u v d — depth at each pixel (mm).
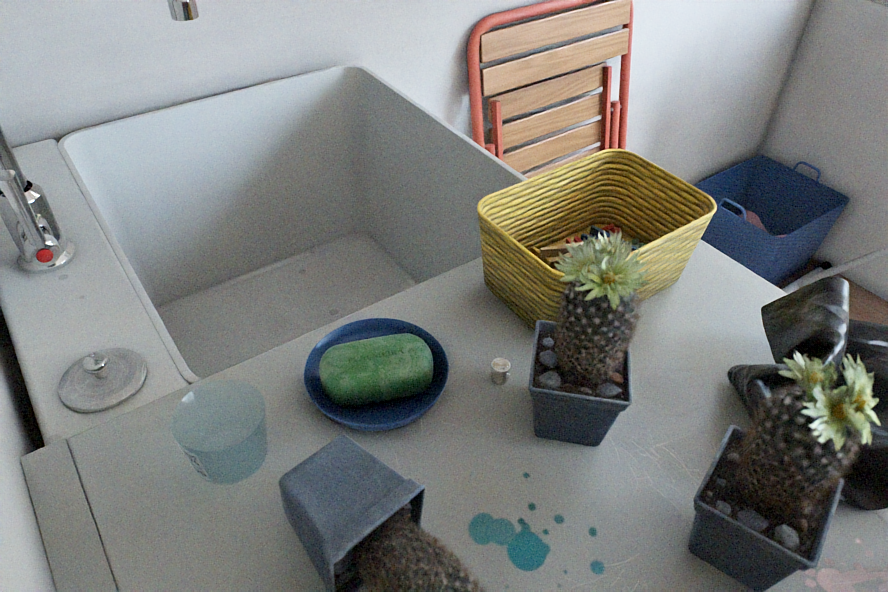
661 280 603
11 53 799
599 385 464
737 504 397
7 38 788
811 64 1879
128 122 895
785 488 368
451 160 917
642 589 416
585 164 642
